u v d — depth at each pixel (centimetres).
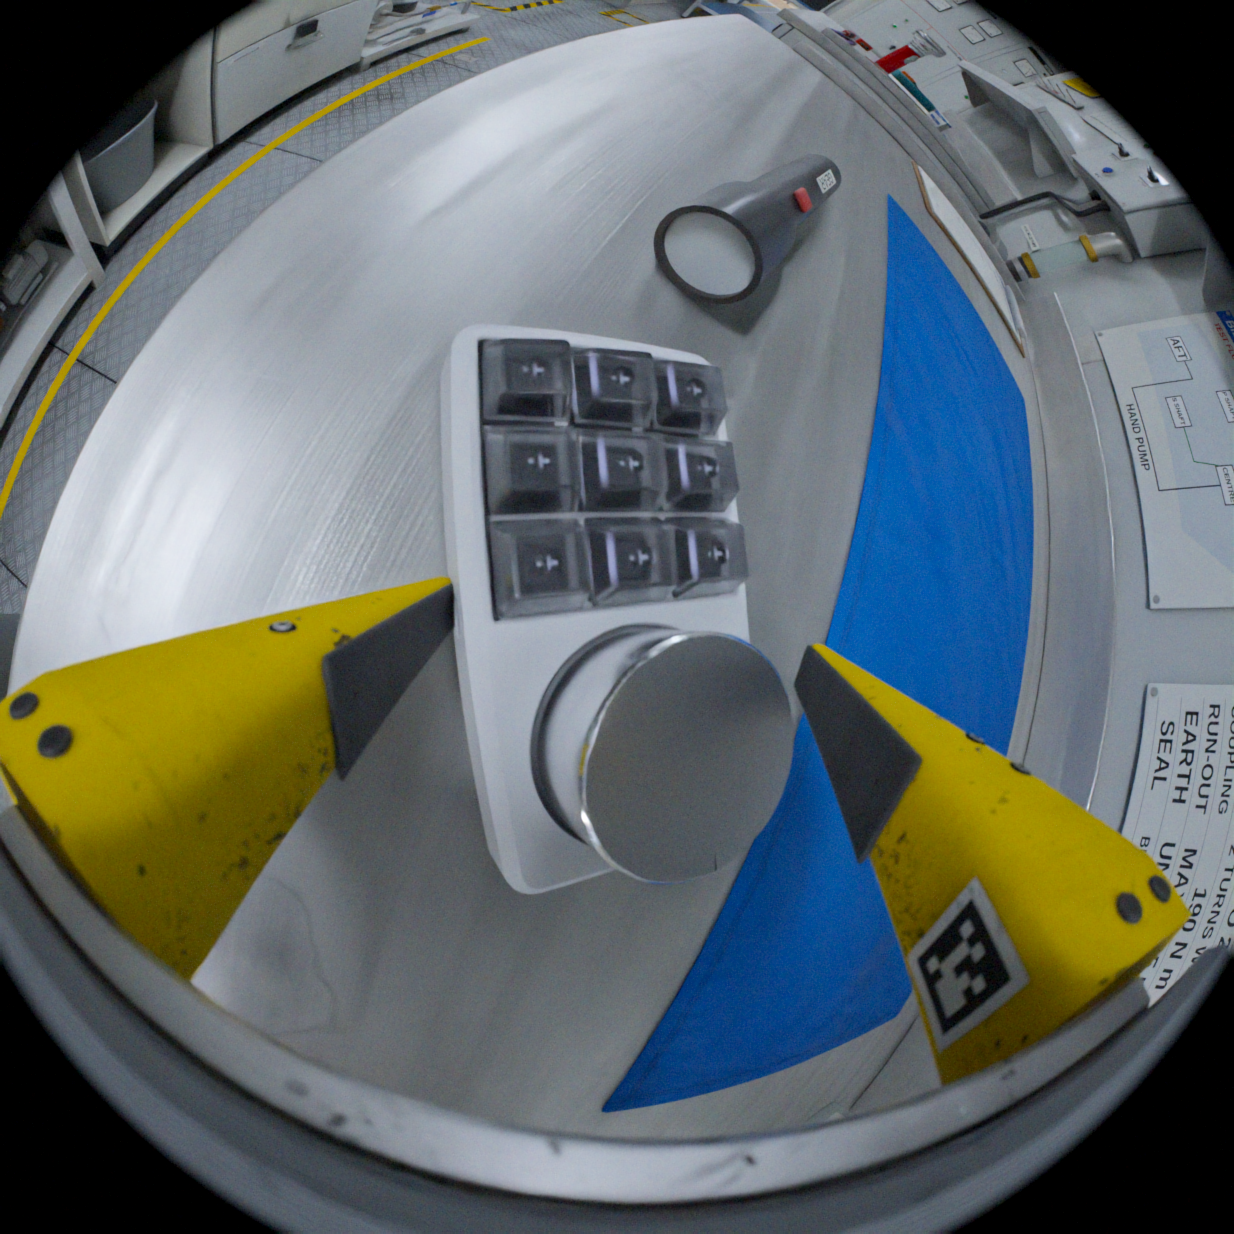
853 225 20.0
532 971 11.0
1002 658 25.7
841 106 25.0
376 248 9.2
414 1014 9.3
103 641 6.4
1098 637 27.6
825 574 16.2
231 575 8.2
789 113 19.2
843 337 17.7
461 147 10.0
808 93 21.9
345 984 8.6
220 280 7.3
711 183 14.7
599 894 12.0
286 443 8.7
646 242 13.1
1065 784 25.9
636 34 13.5
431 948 9.8
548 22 98.7
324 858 8.8
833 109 23.6
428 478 10.2
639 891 12.6
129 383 6.4
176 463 7.3
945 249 29.0
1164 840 15.1
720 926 13.9
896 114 42.3
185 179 49.9
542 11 96.4
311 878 8.6
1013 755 28.7
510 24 90.4
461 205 10.2
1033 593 30.8
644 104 13.4
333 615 6.2
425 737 10.1
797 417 15.8
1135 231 18.1
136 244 48.6
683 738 8.2
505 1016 10.5
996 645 24.9
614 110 12.6
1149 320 22.9
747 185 11.2
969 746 5.4
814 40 33.0
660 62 14.1
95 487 6.2
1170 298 18.3
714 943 13.9
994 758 5.0
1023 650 28.7
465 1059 9.8
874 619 17.4
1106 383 30.9
